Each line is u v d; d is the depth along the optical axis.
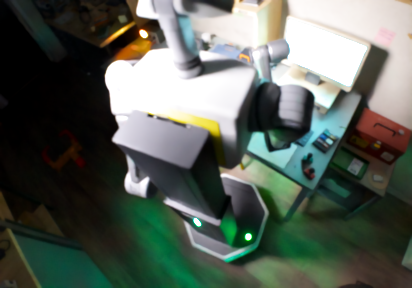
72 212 1.847
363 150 1.193
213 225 0.816
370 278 1.286
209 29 1.592
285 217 1.500
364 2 0.826
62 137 2.339
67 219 1.817
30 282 0.869
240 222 1.385
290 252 1.470
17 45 3.972
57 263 1.184
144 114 0.508
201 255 1.544
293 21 0.978
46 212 1.691
